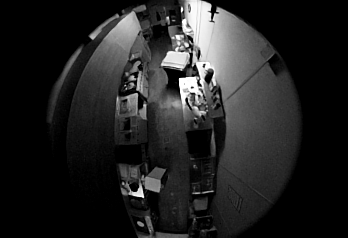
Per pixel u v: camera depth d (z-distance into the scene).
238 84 0.732
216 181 1.534
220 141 1.434
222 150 1.348
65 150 0.316
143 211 1.782
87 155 0.506
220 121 1.385
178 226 2.132
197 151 2.645
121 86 2.298
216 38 0.804
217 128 1.550
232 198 0.814
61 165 0.313
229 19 0.392
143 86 2.634
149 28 3.239
